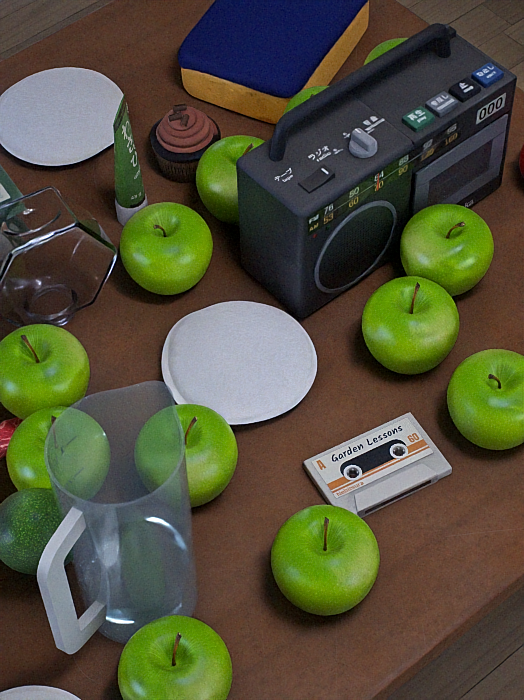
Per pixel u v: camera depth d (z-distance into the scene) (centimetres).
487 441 117.4
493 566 114.6
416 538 116.3
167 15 154.6
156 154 138.7
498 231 135.5
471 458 120.7
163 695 101.7
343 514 109.8
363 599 113.2
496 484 119.1
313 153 122.6
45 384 118.2
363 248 127.7
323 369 126.4
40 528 107.2
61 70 146.7
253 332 125.5
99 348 128.3
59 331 121.2
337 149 122.8
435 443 121.6
